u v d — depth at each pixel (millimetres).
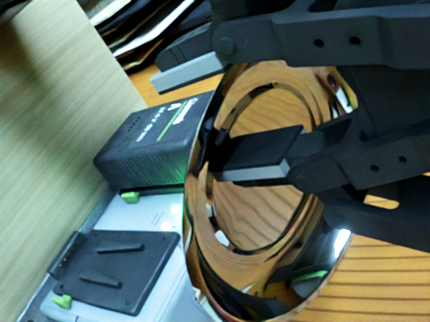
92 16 1594
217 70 122
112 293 345
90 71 496
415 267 356
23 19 420
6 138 396
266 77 182
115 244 392
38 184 422
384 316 336
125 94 540
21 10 380
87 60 493
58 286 396
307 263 223
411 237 119
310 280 216
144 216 430
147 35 1299
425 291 331
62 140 454
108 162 440
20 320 376
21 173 407
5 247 381
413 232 117
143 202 454
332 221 134
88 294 360
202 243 173
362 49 84
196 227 168
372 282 371
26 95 420
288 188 210
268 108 186
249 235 194
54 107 449
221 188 174
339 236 230
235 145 163
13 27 409
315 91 212
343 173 119
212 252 179
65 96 462
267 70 181
